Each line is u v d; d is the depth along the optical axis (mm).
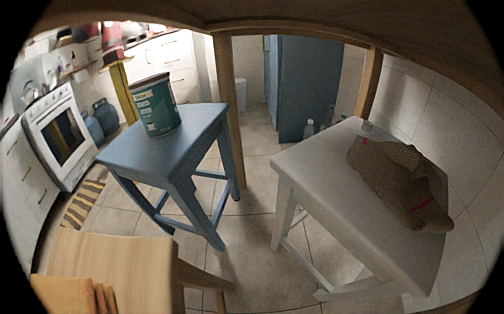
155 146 267
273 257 486
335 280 389
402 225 121
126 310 59
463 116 132
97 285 55
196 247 513
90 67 982
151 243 124
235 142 562
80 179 769
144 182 276
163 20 88
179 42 868
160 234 541
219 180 791
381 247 110
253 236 556
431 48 90
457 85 127
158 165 222
